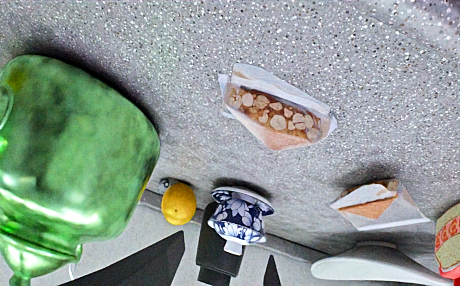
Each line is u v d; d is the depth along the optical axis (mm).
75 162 245
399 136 229
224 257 500
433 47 126
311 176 344
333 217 454
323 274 643
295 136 226
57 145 238
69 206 242
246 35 187
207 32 194
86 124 251
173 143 379
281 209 495
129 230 636
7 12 234
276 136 232
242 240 423
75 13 213
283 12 164
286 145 239
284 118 230
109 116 264
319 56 184
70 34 238
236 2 167
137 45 227
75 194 244
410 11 115
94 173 255
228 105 228
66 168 240
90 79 260
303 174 346
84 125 250
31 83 242
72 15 216
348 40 166
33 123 235
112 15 205
